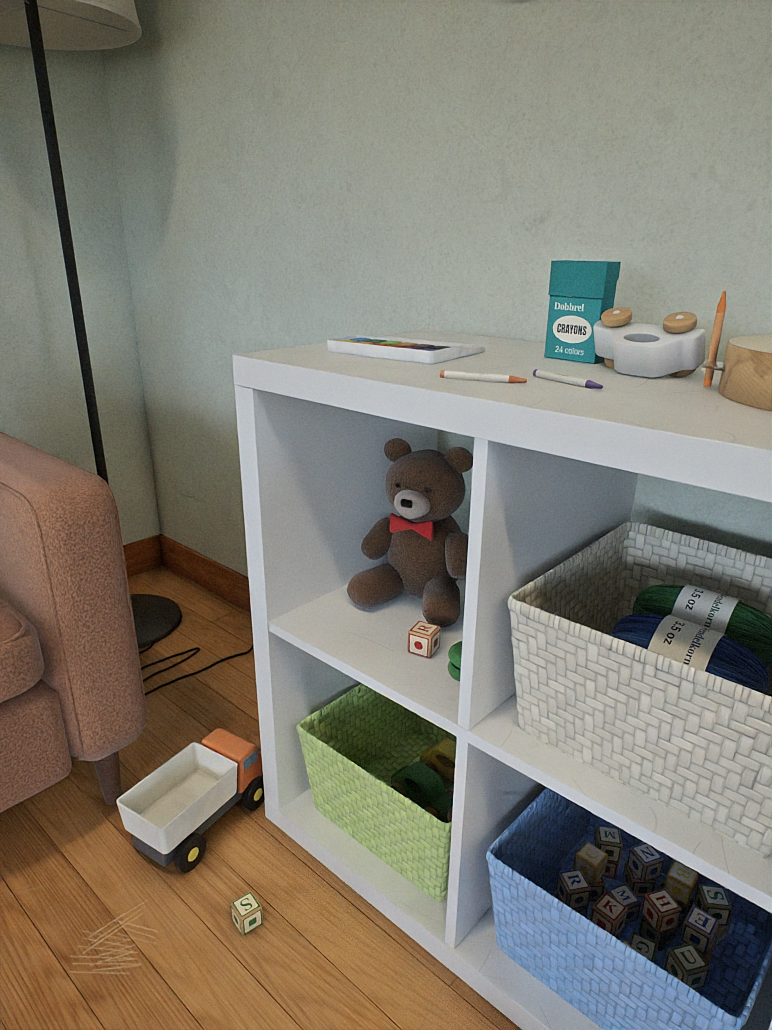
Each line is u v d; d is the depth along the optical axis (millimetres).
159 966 927
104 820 1160
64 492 936
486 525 691
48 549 930
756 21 762
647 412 592
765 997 855
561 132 938
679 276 886
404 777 1128
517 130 979
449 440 1214
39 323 1649
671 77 832
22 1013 870
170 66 1448
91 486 962
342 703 1146
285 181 1313
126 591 1039
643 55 846
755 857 620
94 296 1728
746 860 617
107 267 1733
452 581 1010
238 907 971
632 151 884
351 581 1024
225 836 1130
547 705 734
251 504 945
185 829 1043
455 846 851
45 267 1626
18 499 934
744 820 619
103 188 1677
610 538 880
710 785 630
